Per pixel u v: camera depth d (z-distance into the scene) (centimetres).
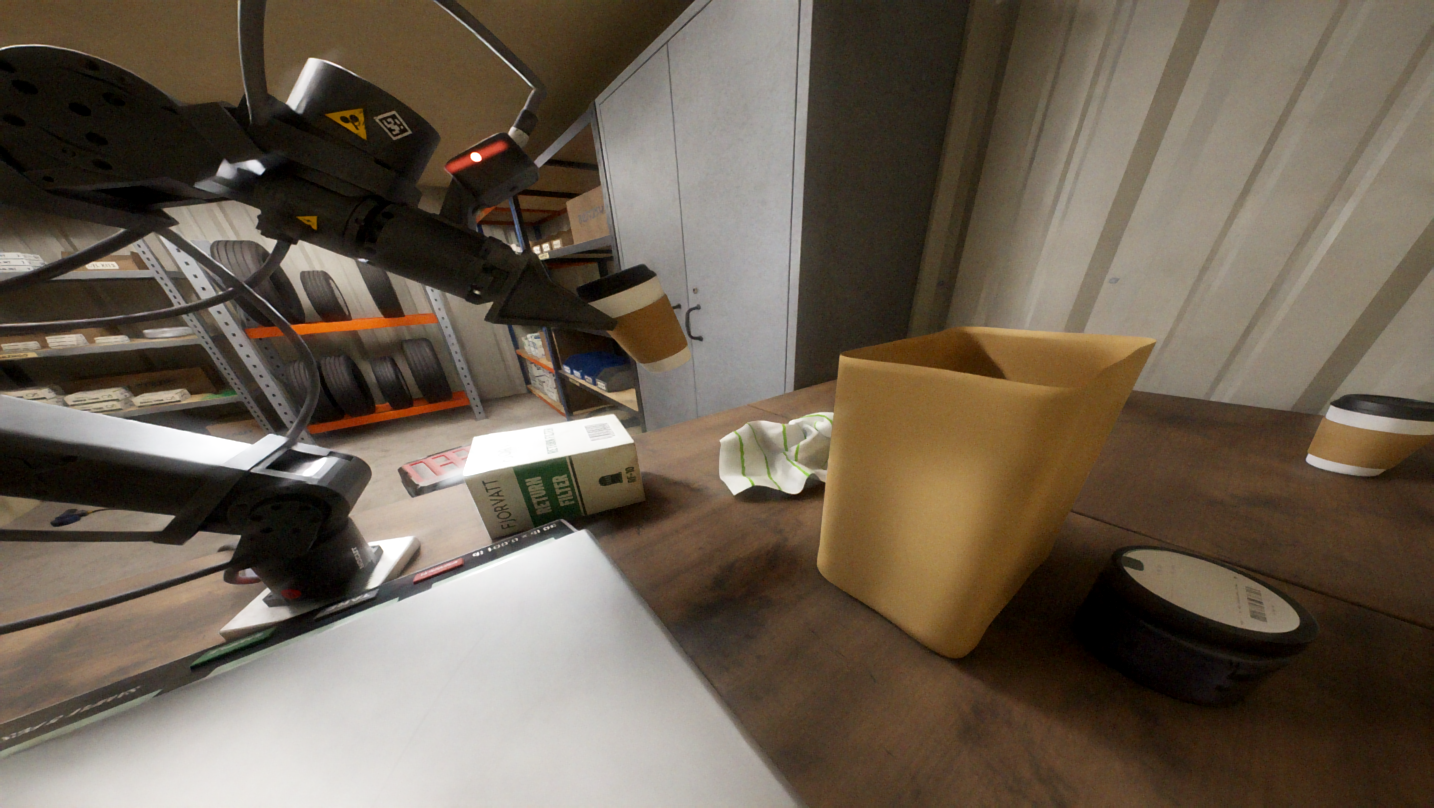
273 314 29.4
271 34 105.6
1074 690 22.0
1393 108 48.4
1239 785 17.8
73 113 16.3
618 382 191.3
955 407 18.4
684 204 93.1
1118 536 34.1
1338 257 54.2
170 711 14.5
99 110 16.5
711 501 42.2
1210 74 58.4
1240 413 59.1
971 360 31.8
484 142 22.3
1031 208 77.4
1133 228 69.3
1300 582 28.5
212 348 206.2
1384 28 47.1
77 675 25.6
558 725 13.4
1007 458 17.1
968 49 77.0
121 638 28.3
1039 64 70.1
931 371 18.8
